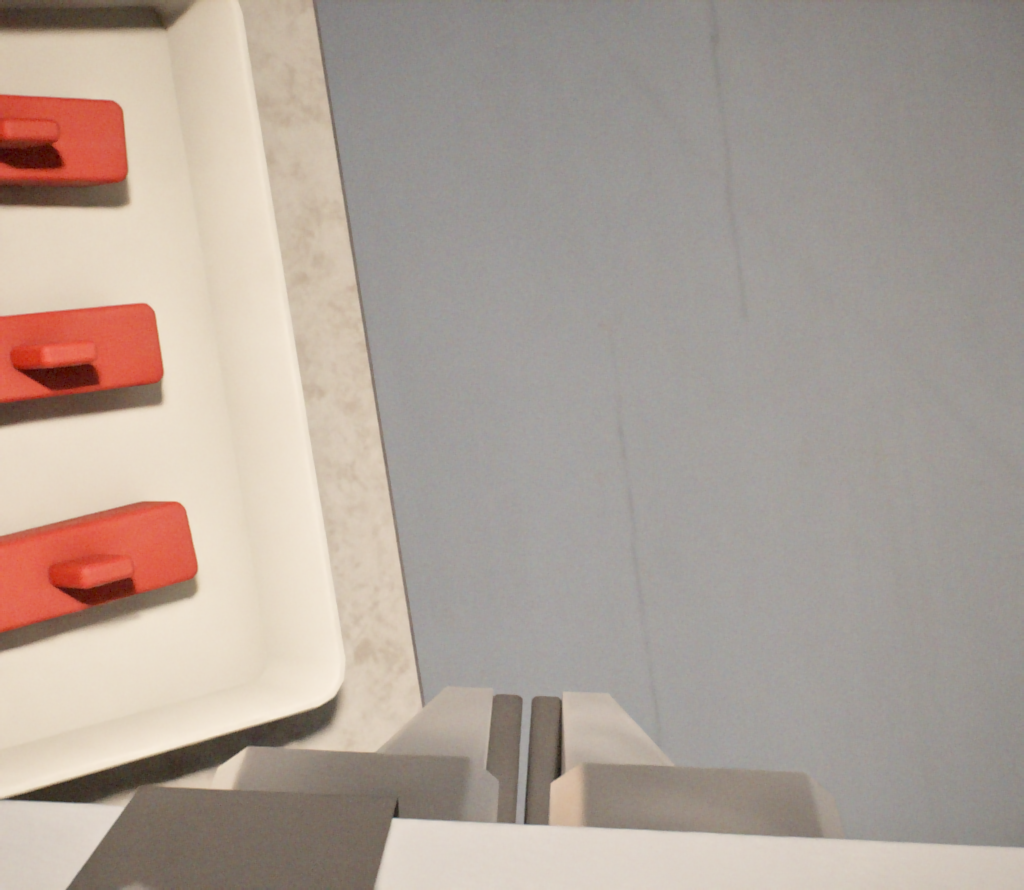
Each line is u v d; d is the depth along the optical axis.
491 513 0.687
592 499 0.657
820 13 0.571
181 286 0.529
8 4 0.493
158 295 0.524
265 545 0.540
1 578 0.478
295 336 0.558
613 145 0.626
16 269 0.497
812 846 0.096
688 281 0.617
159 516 0.507
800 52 0.578
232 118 0.520
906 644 0.591
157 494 0.523
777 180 0.590
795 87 0.581
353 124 0.695
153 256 0.524
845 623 0.603
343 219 0.570
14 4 0.495
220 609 0.536
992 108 0.543
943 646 0.583
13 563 0.480
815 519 0.603
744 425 0.614
